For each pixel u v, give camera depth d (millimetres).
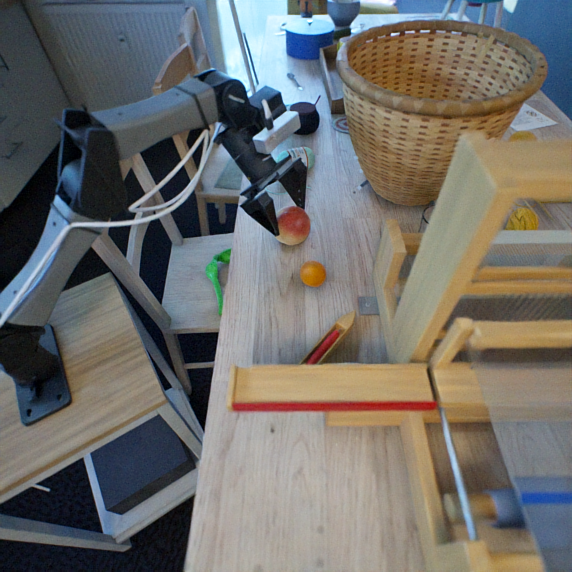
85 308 712
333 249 750
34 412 571
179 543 1054
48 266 502
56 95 2295
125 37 2099
